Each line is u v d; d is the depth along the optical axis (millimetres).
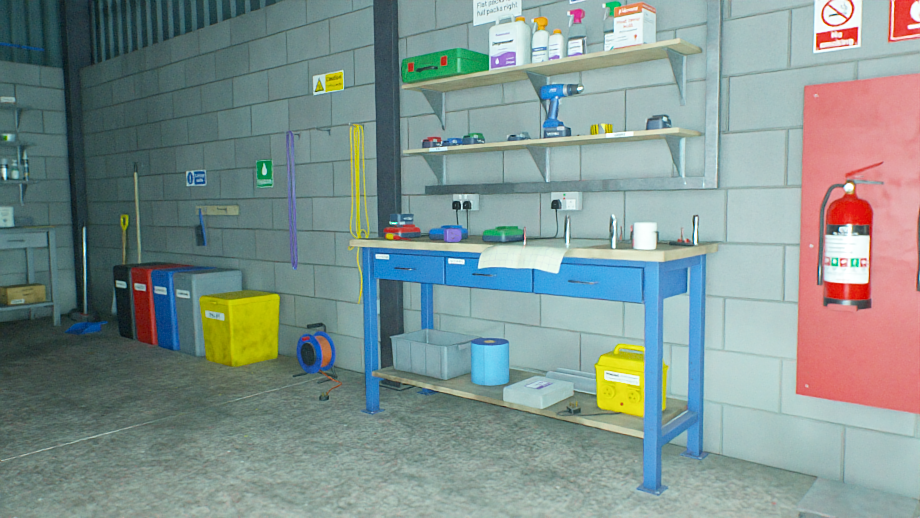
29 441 3107
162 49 5615
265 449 2969
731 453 2801
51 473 2731
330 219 4365
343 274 4320
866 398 2454
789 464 2657
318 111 4368
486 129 3503
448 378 3261
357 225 4201
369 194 4111
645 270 2476
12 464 2831
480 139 3384
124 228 6240
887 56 2355
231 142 5046
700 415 2808
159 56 5656
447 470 2712
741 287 2729
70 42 6643
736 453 2788
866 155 2401
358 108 4121
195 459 2862
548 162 3270
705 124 2738
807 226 2540
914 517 2267
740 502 2395
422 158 3808
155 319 5212
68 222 6774
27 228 5859
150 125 5840
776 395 2671
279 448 2979
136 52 5913
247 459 2855
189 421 3366
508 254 2636
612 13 2916
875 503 2276
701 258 2746
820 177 2501
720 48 2694
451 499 2447
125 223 6283
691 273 2776
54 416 3473
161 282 5010
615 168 3050
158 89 5705
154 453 2937
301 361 4186
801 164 2555
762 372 2699
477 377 3176
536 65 3002
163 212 5797
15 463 2842
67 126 6697
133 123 6041
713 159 2726
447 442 3028
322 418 3388
